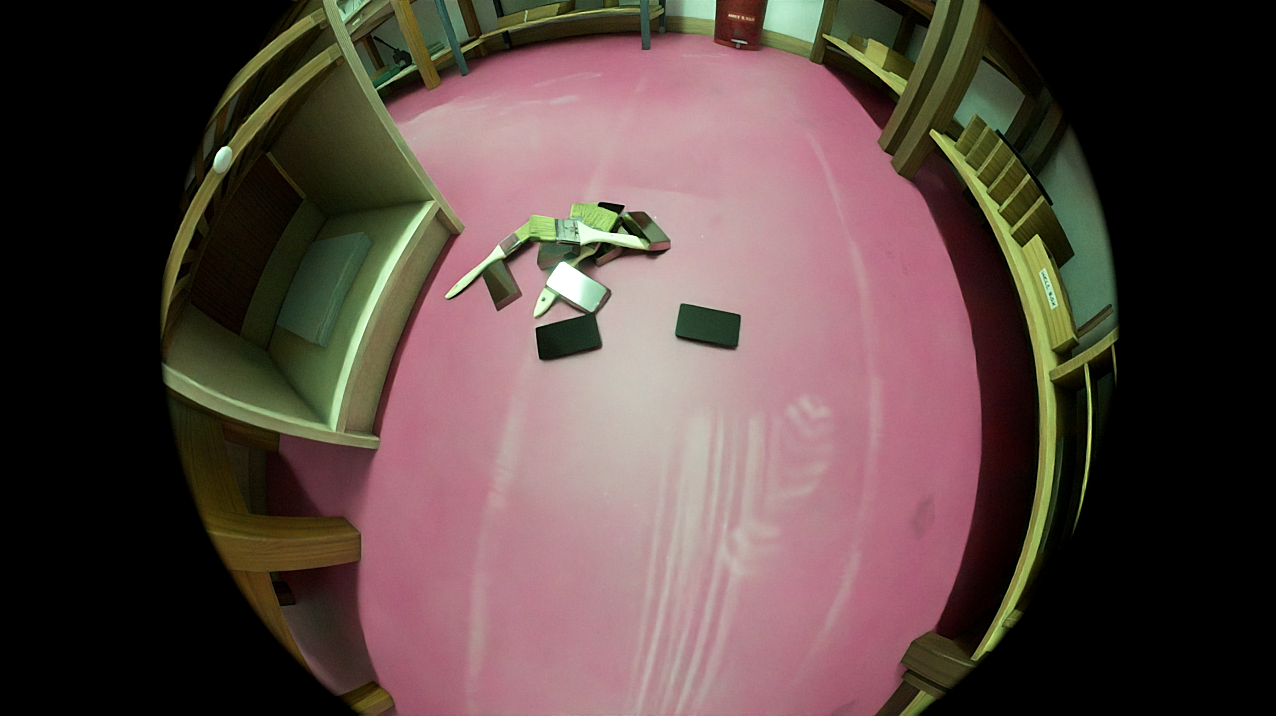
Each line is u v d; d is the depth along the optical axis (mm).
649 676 190
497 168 546
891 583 205
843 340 365
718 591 248
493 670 177
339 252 322
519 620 229
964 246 446
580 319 377
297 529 132
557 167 528
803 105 668
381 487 294
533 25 1088
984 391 301
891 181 523
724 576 256
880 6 431
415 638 179
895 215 470
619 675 192
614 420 339
